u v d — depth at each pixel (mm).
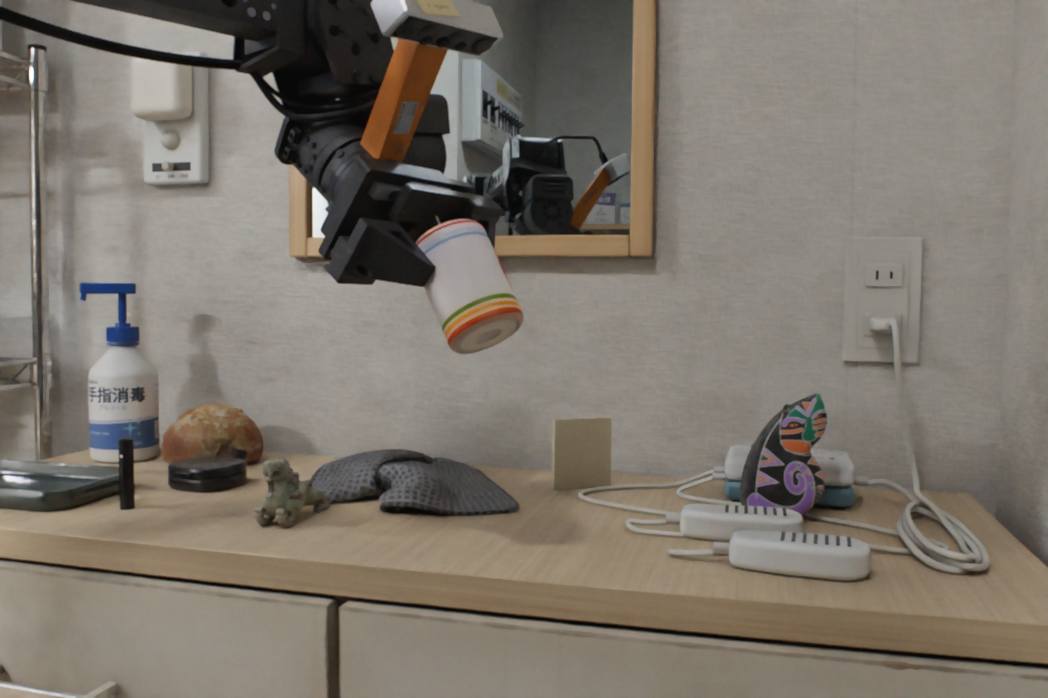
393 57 581
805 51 854
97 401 923
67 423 1093
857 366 859
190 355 1043
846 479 751
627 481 872
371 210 580
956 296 833
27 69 1023
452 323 549
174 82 972
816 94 854
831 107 851
